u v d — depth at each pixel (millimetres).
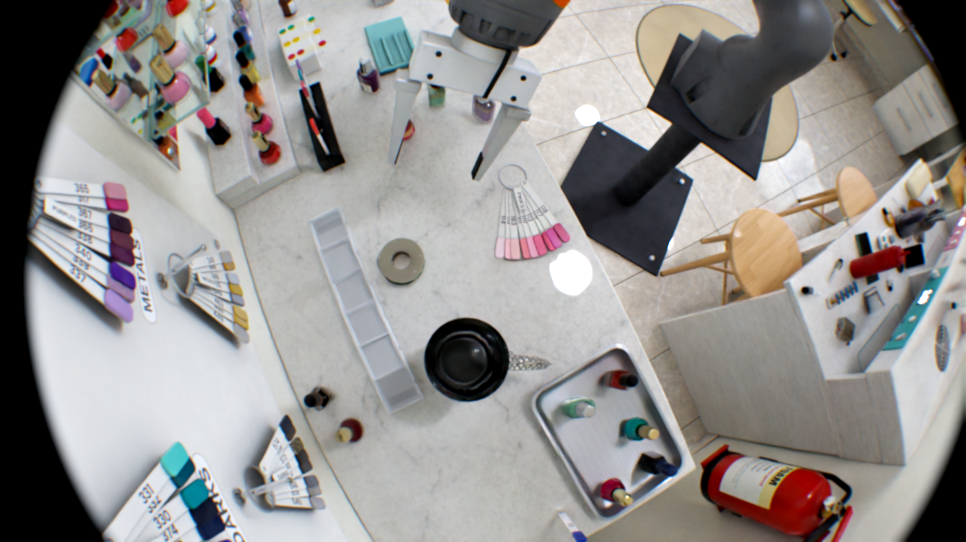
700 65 837
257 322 522
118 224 204
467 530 530
